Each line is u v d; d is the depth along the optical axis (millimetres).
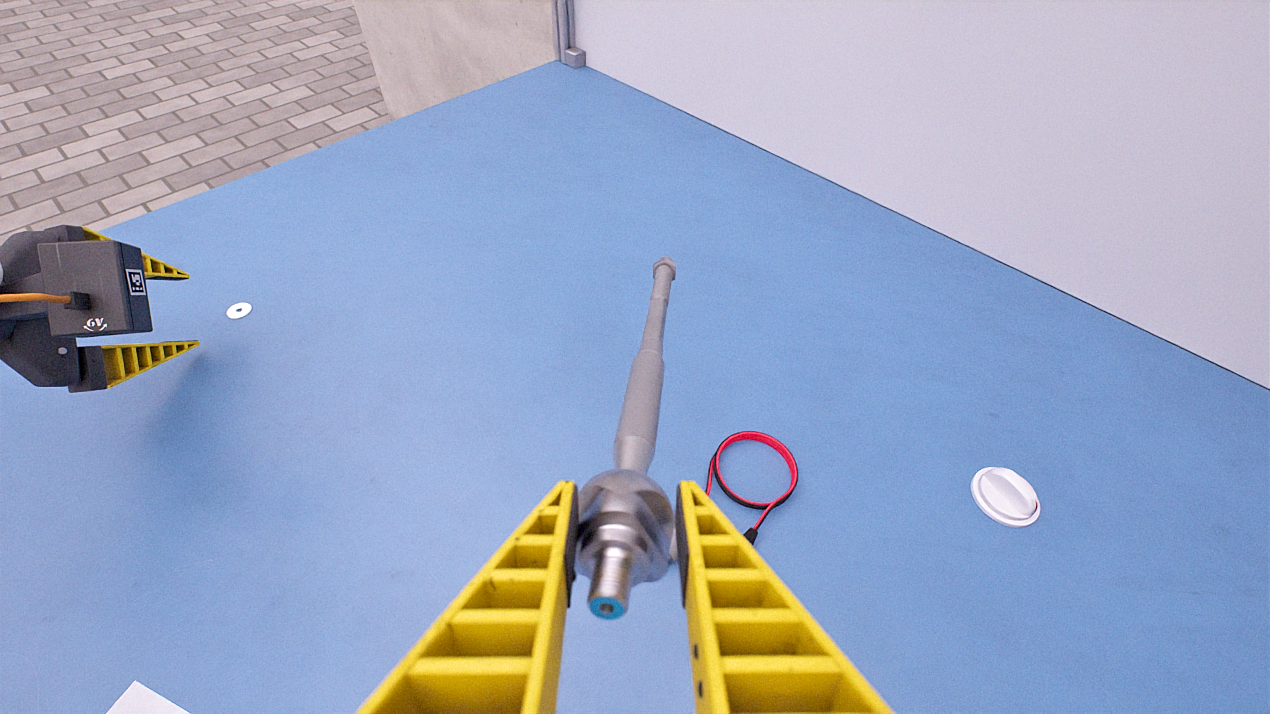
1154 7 523
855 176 827
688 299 681
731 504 511
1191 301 628
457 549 475
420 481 514
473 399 575
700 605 127
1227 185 555
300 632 430
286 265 693
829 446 554
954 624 451
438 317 647
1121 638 449
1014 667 432
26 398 556
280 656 419
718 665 113
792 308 677
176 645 421
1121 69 562
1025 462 551
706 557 148
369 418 556
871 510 512
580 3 1013
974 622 453
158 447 527
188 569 457
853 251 752
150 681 406
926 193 768
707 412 575
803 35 765
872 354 634
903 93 717
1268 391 621
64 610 434
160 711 394
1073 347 653
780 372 613
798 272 720
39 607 434
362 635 430
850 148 808
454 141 893
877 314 676
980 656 437
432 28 1692
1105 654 441
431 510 497
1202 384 624
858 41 720
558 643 133
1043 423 582
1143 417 591
